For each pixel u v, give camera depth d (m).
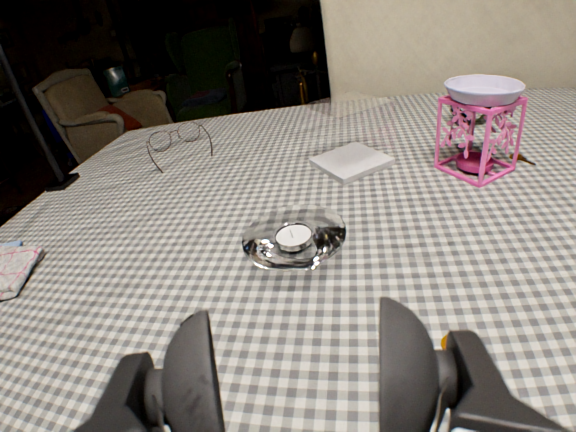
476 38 0.749
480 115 0.607
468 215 0.360
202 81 2.733
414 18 0.748
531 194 0.370
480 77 0.412
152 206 0.514
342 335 0.263
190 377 0.062
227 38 2.577
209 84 2.734
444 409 0.063
